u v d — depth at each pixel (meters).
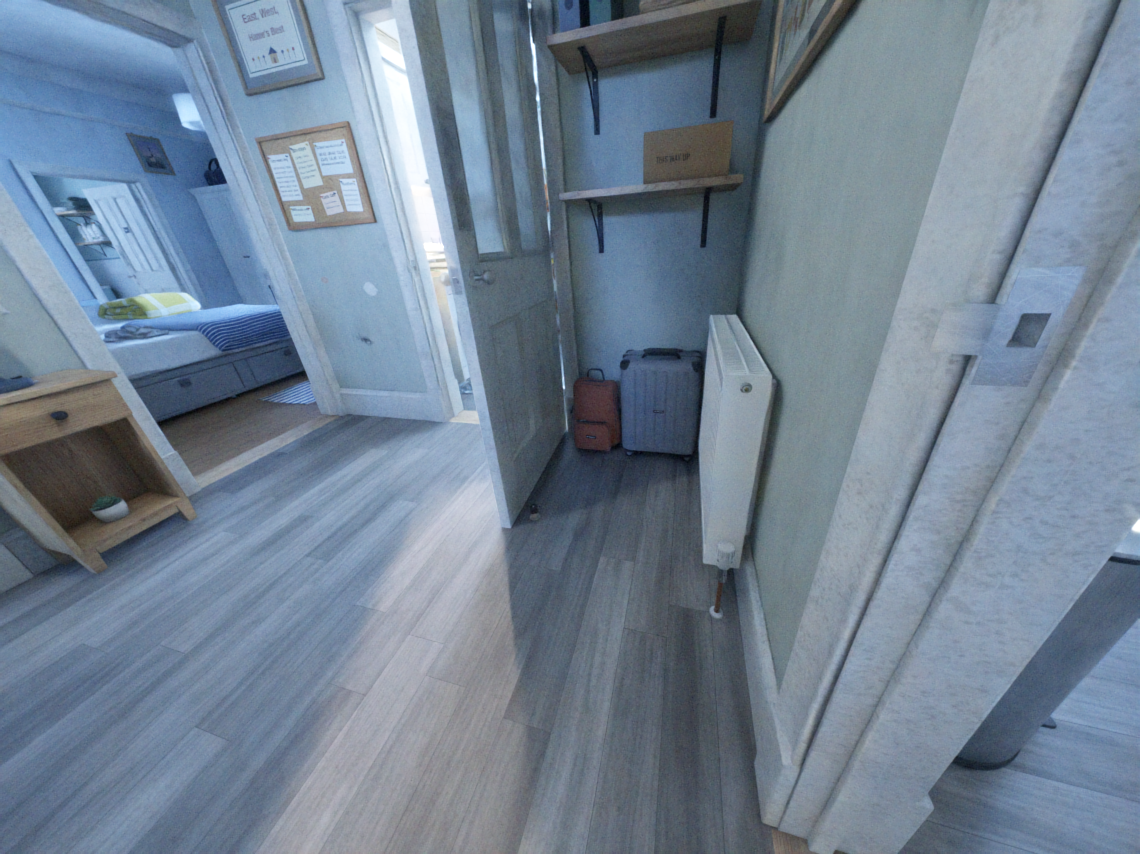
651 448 1.783
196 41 1.722
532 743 0.818
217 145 1.901
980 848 0.647
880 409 0.377
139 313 3.505
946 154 0.297
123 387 1.560
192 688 0.968
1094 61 0.213
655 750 0.794
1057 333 0.265
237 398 3.029
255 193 1.987
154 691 0.967
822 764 0.556
